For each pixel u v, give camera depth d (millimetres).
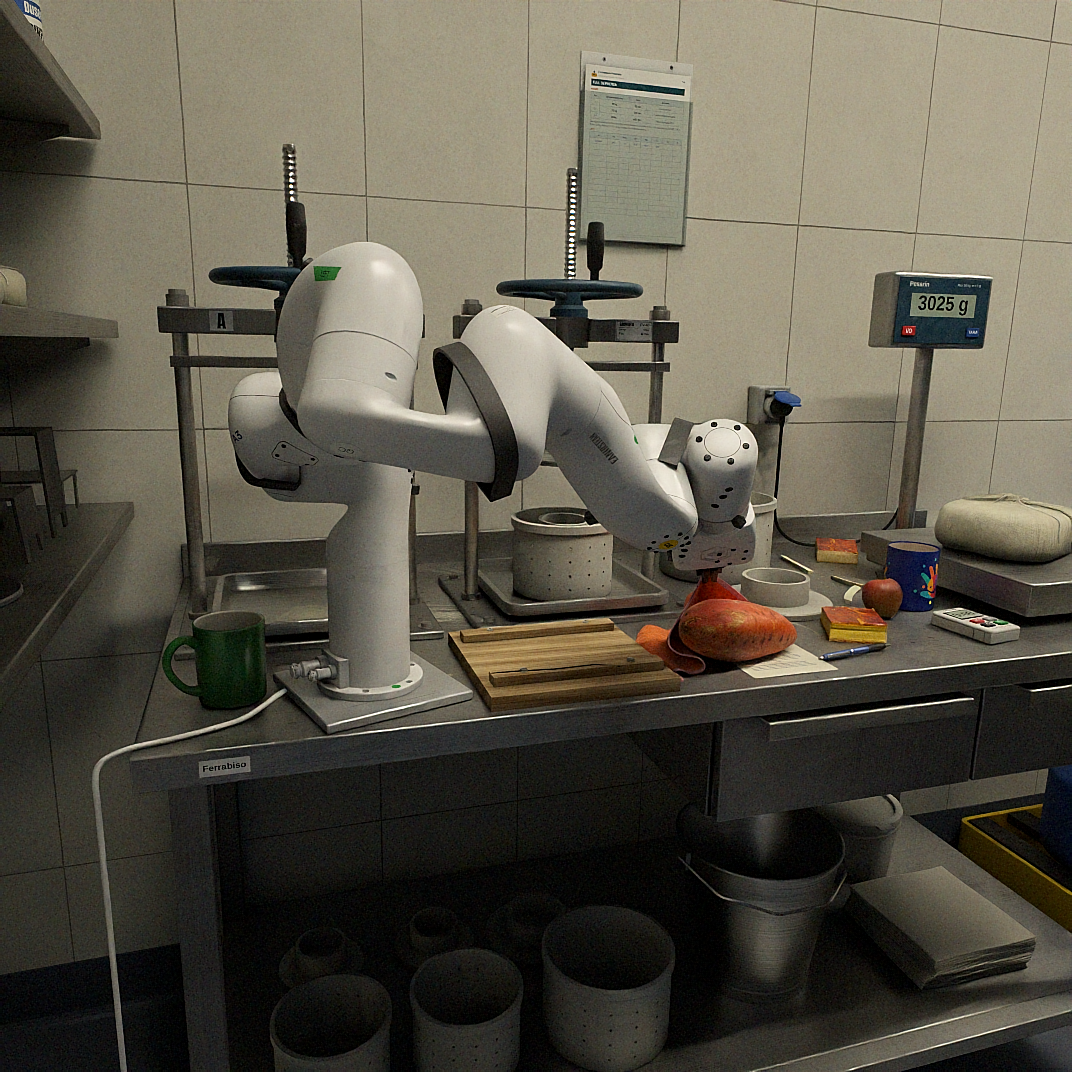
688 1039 1384
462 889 1752
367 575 974
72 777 1573
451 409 691
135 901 1658
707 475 892
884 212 1823
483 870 1816
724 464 883
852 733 1187
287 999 1289
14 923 1598
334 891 1778
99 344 1437
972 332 1691
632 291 1279
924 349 1697
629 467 804
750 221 1737
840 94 1736
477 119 1539
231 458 1537
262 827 1702
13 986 1621
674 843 1928
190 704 1006
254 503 1565
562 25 1548
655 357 1402
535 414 686
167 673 968
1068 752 1323
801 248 1783
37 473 1367
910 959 1528
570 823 1915
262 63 1420
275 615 1292
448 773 1799
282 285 1194
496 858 1877
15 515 1049
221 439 1525
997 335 1977
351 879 1784
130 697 1573
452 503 1677
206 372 1495
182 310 1165
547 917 1652
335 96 1463
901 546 1470
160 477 1509
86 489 1478
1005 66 1834
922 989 1499
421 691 1023
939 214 1864
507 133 1559
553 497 1737
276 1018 1256
